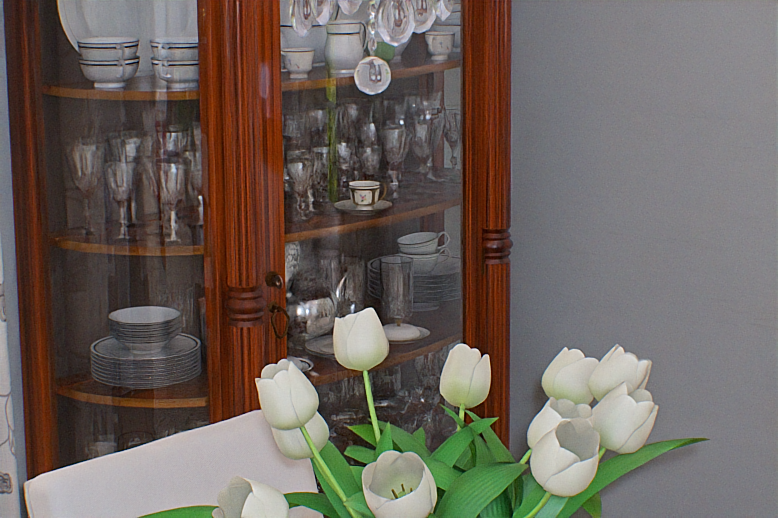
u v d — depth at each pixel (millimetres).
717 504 4161
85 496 2518
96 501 2528
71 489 2505
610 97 4184
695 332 4128
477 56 3844
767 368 4016
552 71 4282
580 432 1749
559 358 2071
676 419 4201
